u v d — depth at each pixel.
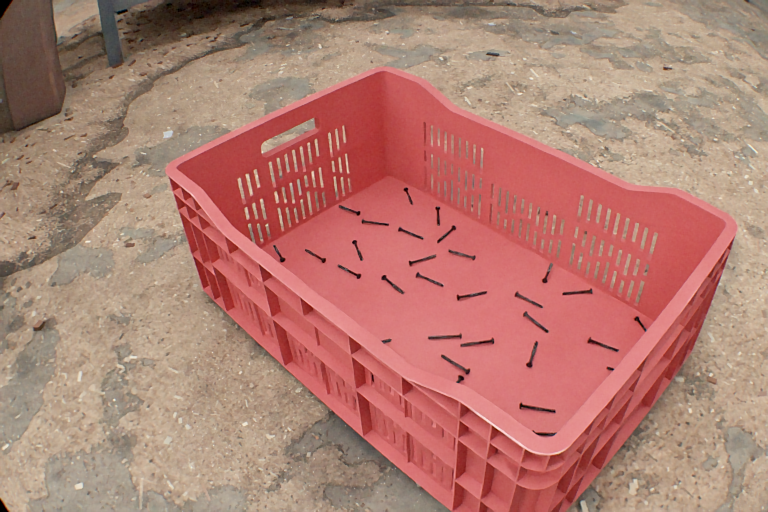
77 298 0.896
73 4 2.524
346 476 0.659
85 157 1.241
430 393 0.514
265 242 0.943
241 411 0.731
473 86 1.366
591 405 0.463
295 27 1.741
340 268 0.899
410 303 0.839
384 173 1.067
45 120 1.404
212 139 1.245
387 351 0.552
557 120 1.235
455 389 0.490
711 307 0.816
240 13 1.869
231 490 0.647
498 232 0.941
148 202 1.085
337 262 0.910
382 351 0.552
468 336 0.789
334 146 0.955
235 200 0.864
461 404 0.481
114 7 1.514
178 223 1.029
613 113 1.257
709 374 0.726
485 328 0.797
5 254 0.987
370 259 0.911
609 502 0.608
